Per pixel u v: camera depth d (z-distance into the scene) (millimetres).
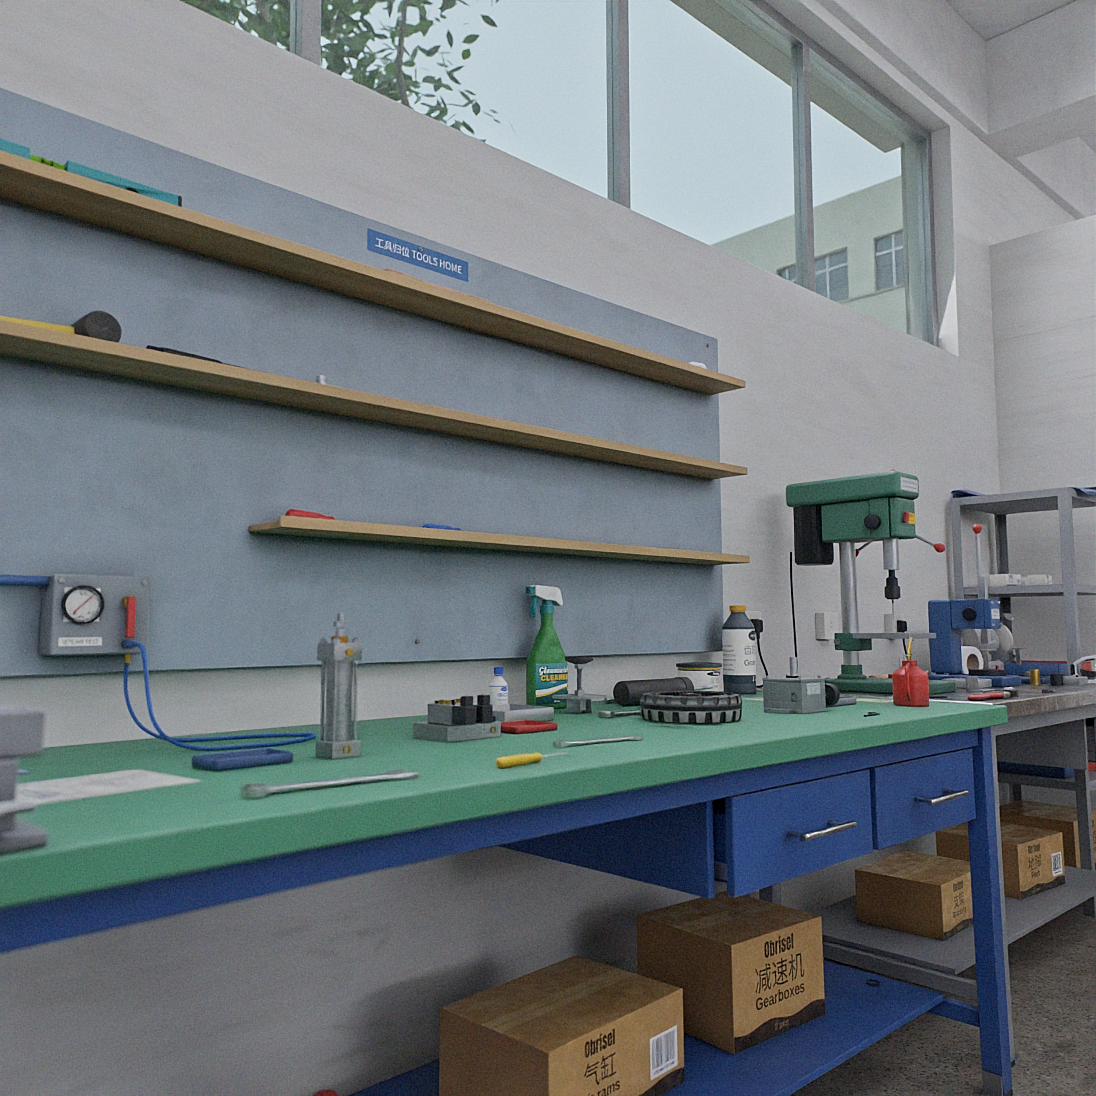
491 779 1114
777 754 1511
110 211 1501
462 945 2011
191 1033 1612
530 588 2071
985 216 4300
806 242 3368
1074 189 5040
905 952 2426
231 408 1688
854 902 2859
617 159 2687
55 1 1580
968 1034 2376
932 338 4038
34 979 1456
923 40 3848
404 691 1953
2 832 780
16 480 1444
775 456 2981
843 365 3320
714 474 2575
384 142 2018
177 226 1555
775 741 1510
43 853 777
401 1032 1893
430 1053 1937
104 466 1532
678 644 2511
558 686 2078
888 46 3627
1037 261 4156
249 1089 1674
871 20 3541
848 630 2708
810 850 1636
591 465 2326
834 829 1612
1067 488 3473
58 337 1387
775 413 2998
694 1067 1795
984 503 3696
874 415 3452
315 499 1791
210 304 1676
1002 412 4218
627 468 2419
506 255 2240
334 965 1802
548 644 2080
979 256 4223
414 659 1922
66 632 1420
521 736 1555
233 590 1667
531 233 2303
